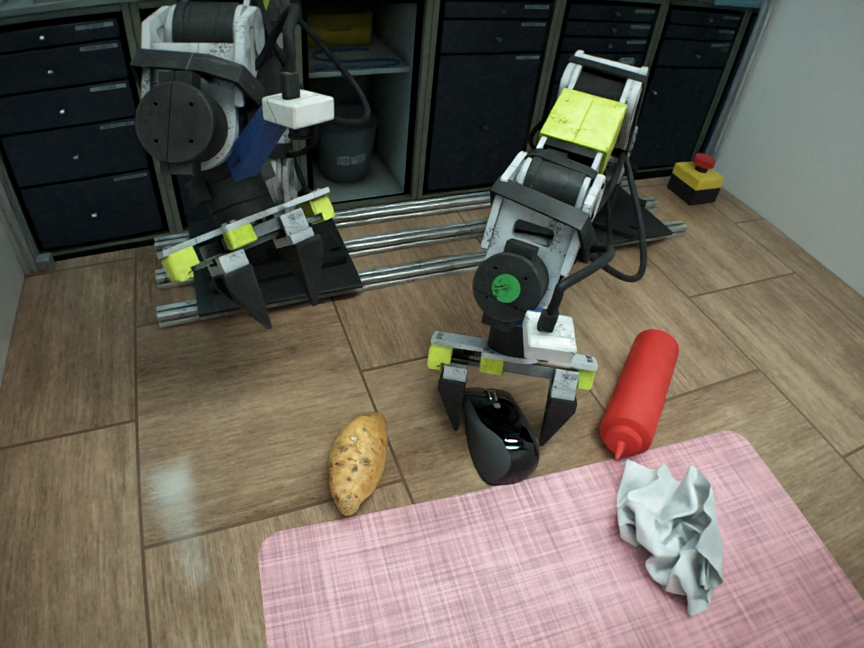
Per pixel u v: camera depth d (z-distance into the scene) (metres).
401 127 2.145
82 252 1.933
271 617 0.439
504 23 1.891
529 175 0.485
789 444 0.612
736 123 1.010
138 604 0.435
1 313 0.621
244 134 0.412
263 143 0.417
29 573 0.441
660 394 0.590
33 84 1.468
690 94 2.411
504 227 0.485
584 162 0.542
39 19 1.370
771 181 0.966
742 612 0.465
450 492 0.541
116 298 0.703
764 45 0.912
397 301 0.741
